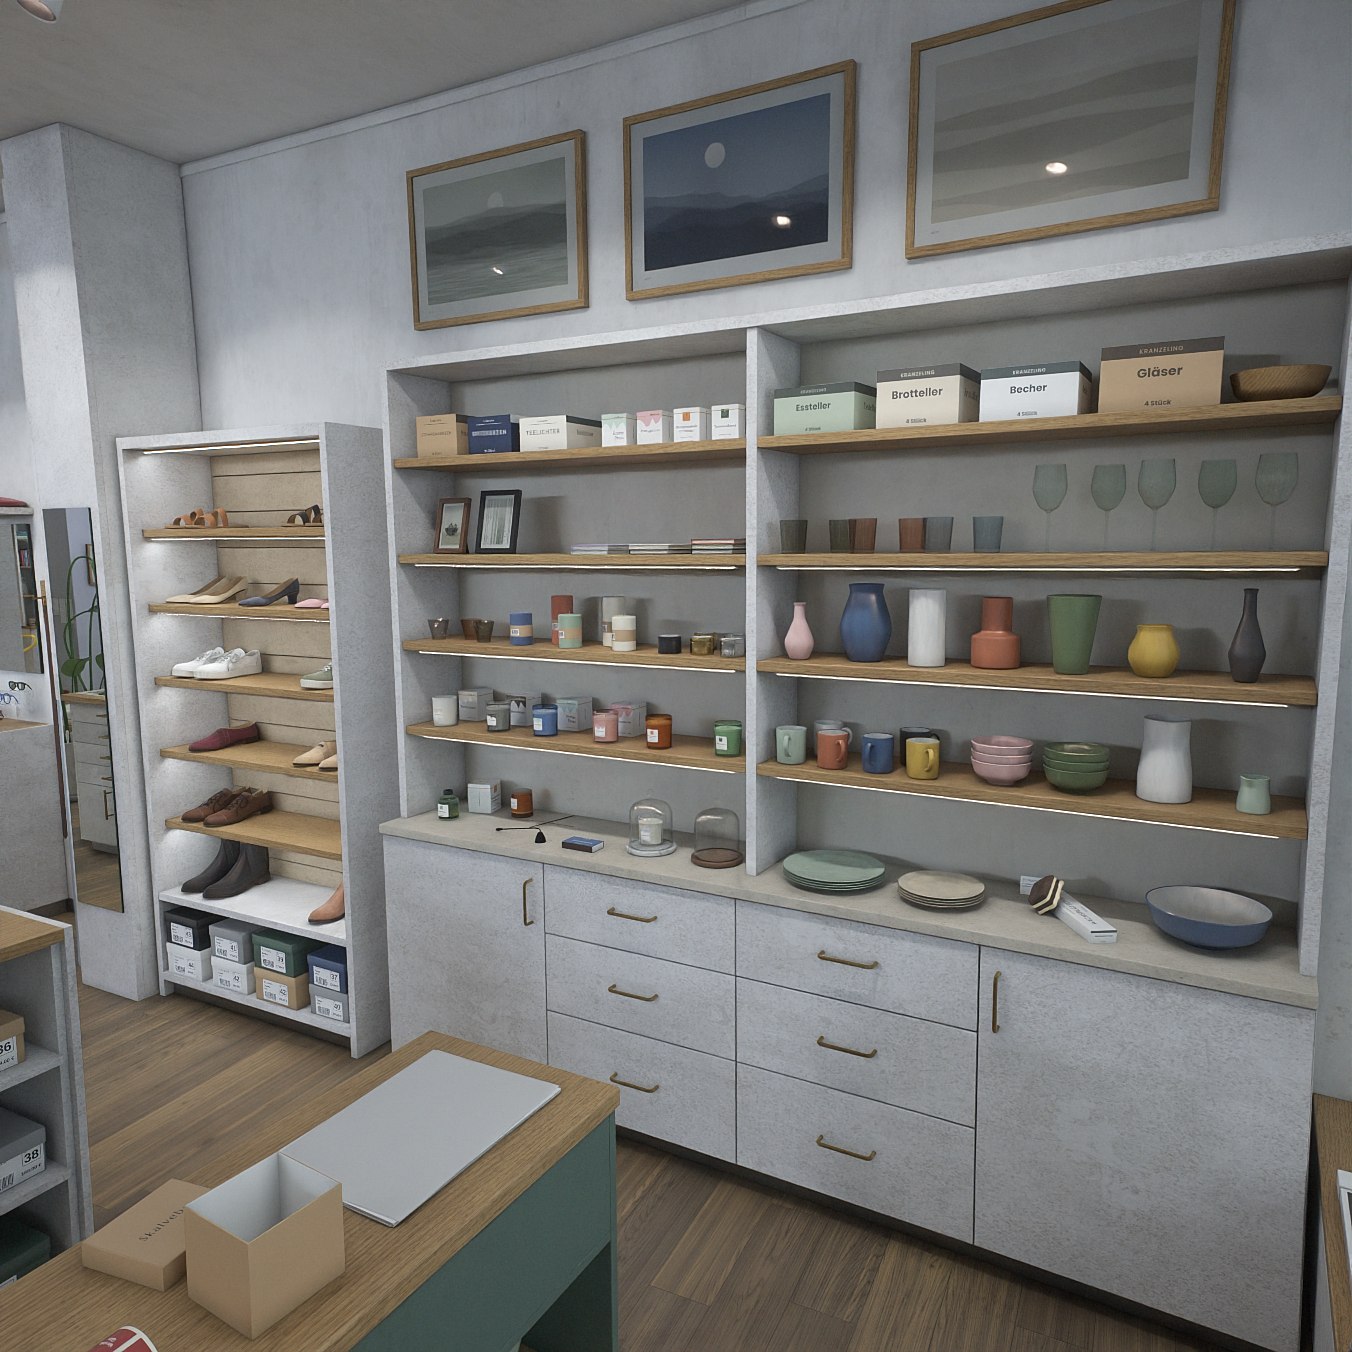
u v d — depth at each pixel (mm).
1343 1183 2051
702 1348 2285
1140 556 2213
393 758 3607
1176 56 2311
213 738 3952
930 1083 2496
